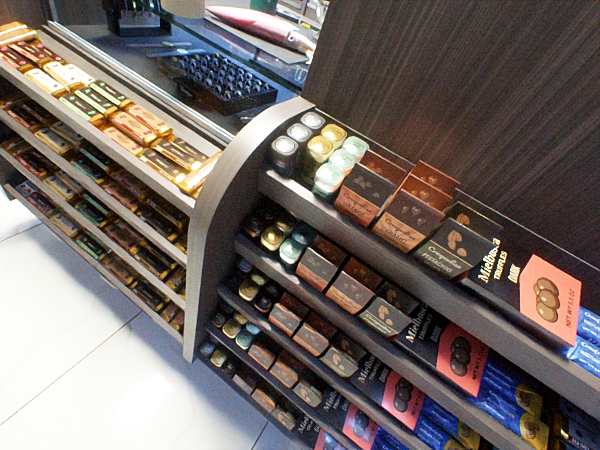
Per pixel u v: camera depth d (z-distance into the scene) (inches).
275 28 24.13
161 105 26.99
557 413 16.87
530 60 12.32
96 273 44.30
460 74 13.82
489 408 16.26
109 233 30.36
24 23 29.67
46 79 25.10
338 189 15.76
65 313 39.33
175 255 23.86
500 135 14.21
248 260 20.95
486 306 13.67
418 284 14.74
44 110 30.18
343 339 19.62
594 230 14.15
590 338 13.78
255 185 17.56
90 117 23.51
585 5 10.81
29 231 45.77
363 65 15.86
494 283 13.33
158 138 23.76
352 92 16.90
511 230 15.93
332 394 23.96
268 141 15.56
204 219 15.47
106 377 35.82
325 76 17.26
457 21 12.92
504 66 12.85
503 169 14.87
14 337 35.87
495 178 15.26
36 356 35.22
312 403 22.43
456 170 16.07
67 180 32.19
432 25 13.45
